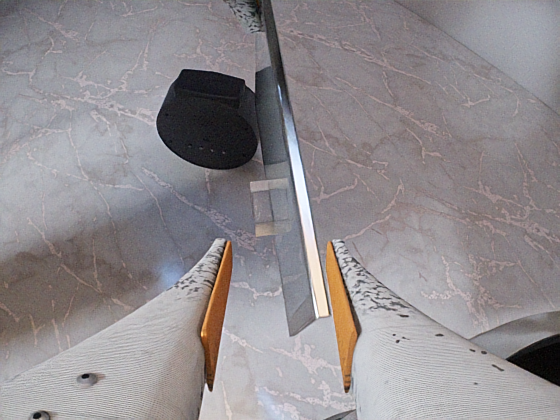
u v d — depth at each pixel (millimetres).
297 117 632
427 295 484
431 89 707
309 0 840
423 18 849
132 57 683
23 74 642
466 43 800
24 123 579
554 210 579
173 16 764
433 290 488
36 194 512
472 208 565
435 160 610
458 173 600
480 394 56
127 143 573
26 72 645
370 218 539
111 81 644
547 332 145
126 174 543
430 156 613
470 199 574
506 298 490
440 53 778
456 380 59
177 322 76
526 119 694
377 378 64
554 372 203
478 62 778
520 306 485
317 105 651
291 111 172
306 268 150
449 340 69
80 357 64
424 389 58
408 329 73
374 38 780
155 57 687
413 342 69
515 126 678
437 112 673
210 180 550
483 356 65
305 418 396
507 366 62
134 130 588
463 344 68
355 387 73
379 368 65
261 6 194
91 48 691
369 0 868
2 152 545
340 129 626
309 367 425
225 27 754
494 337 150
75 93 623
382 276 493
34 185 519
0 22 729
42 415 50
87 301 441
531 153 644
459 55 783
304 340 442
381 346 70
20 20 734
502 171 612
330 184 564
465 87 723
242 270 482
